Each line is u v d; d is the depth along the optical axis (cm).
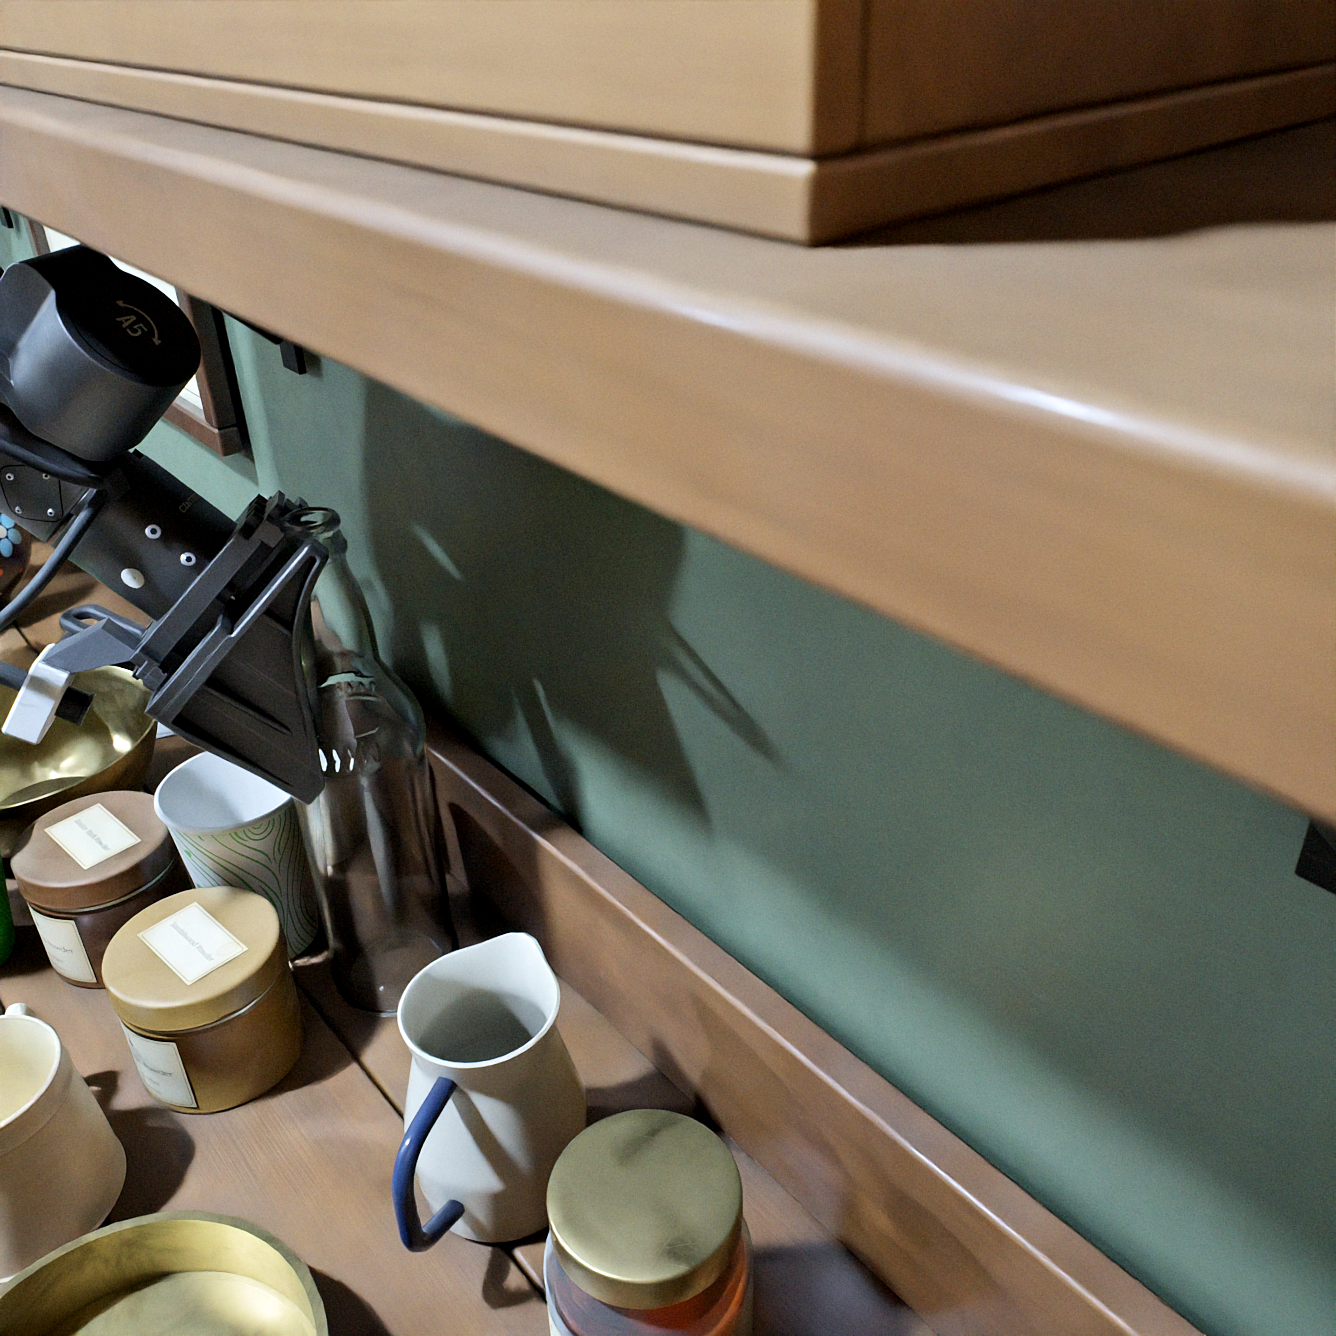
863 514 9.8
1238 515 7.3
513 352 13.0
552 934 65.9
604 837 62.7
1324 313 9.3
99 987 67.6
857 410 9.4
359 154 17.5
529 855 64.5
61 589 110.5
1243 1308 39.2
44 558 116.3
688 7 11.7
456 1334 50.3
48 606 107.7
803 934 51.5
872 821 45.2
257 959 58.6
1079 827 37.4
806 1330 50.0
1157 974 37.1
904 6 11.3
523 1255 53.2
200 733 52.6
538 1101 50.8
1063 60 13.1
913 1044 48.1
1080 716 35.9
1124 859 36.5
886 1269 50.8
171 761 86.5
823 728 45.5
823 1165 51.9
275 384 75.9
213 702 53.1
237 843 63.1
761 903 53.2
